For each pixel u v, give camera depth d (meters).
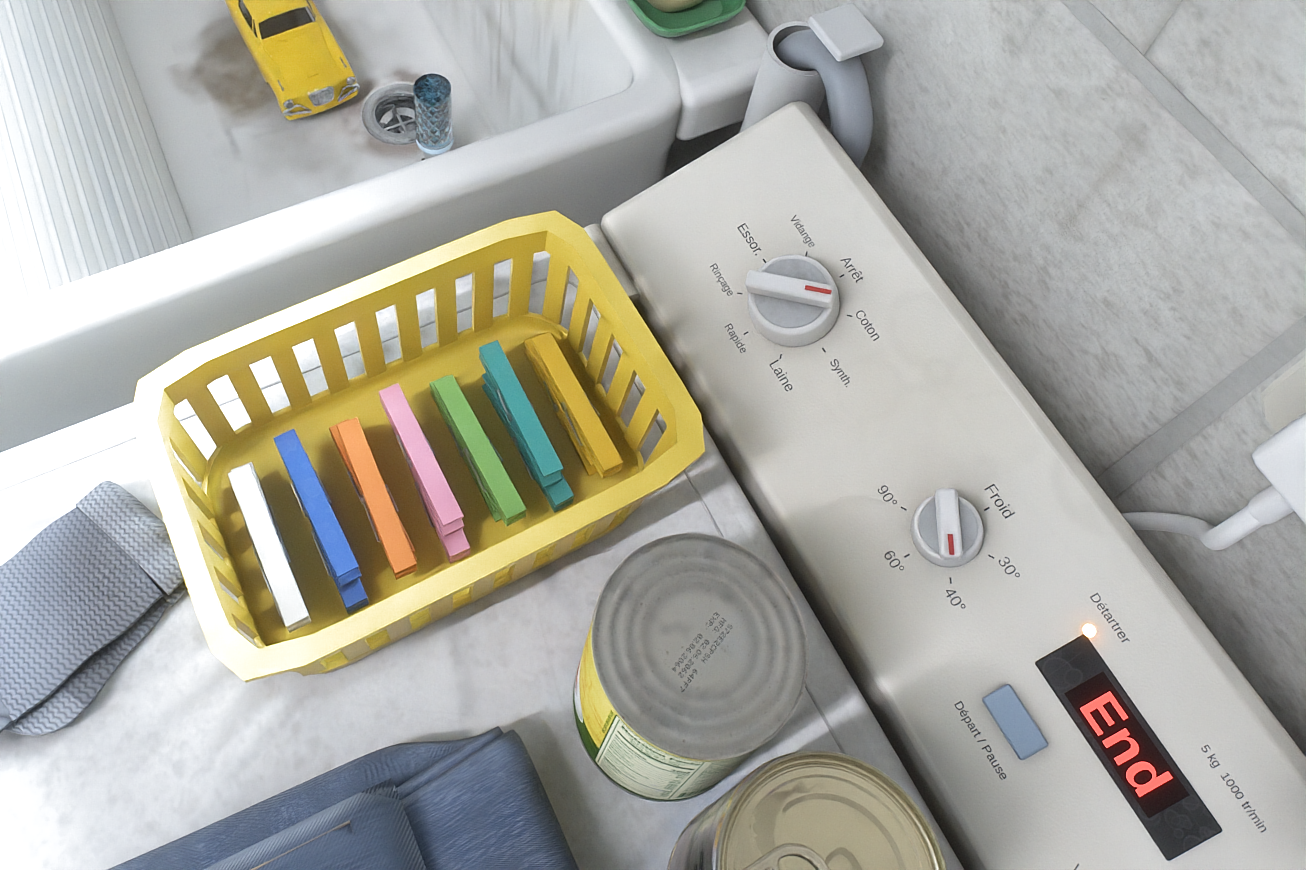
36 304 0.567
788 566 0.526
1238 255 0.440
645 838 0.446
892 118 0.619
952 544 0.465
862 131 0.589
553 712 0.470
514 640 0.486
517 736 0.438
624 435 0.529
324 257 0.614
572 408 0.516
